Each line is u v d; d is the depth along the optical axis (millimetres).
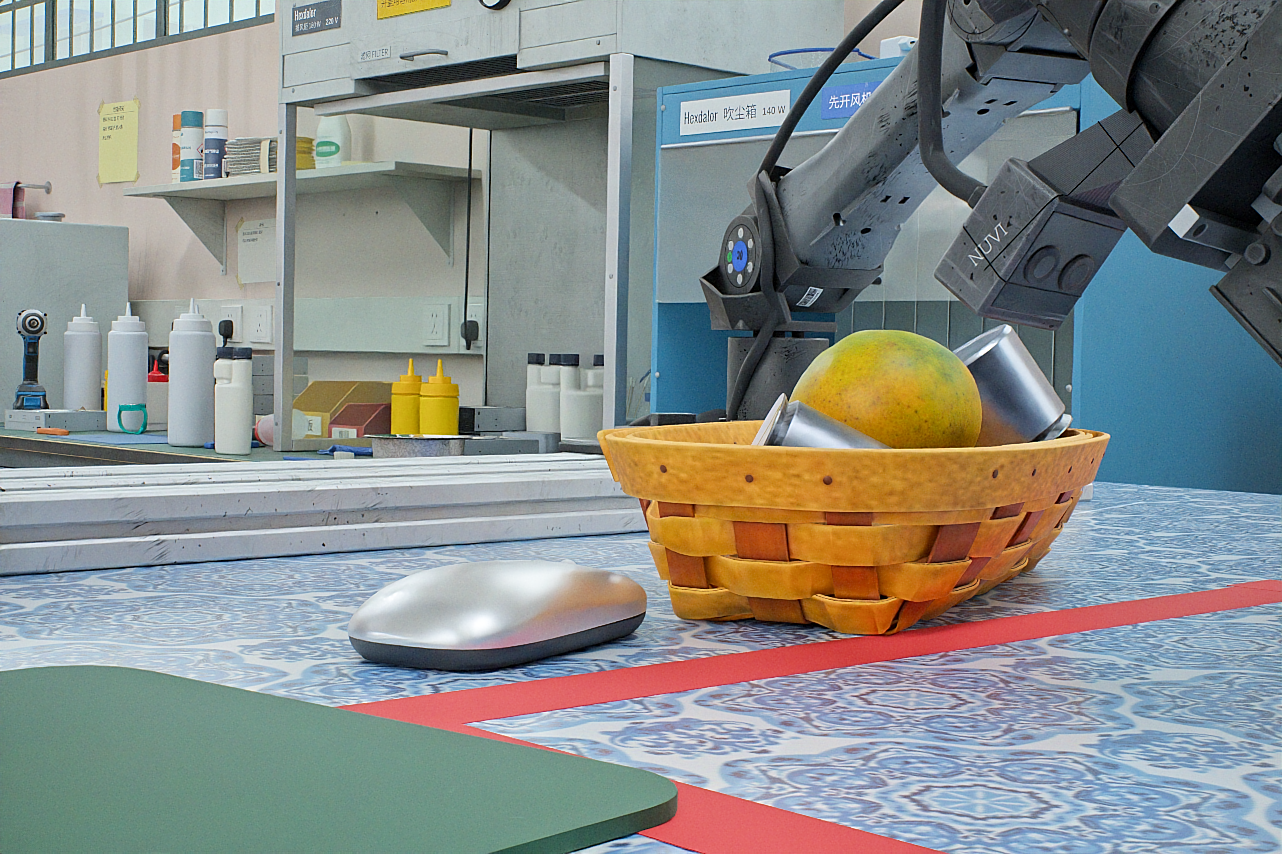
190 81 4675
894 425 712
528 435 3252
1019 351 787
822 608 611
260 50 4439
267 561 787
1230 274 480
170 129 4749
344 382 3869
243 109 4496
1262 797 394
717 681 519
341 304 4125
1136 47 500
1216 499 1274
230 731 417
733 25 2835
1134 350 2179
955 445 725
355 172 3781
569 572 576
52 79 5217
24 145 5347
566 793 365
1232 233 473
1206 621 664
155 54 4800
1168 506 1201
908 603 613
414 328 3931
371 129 4115
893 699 498
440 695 489
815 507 589
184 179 4399
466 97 3027
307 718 434
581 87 3217
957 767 417
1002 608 687
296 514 812
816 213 1039
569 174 3485
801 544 600
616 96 2688
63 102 5171
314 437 3702
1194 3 490
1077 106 2105
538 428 3411
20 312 4116
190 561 773
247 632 591
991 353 777
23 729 415
